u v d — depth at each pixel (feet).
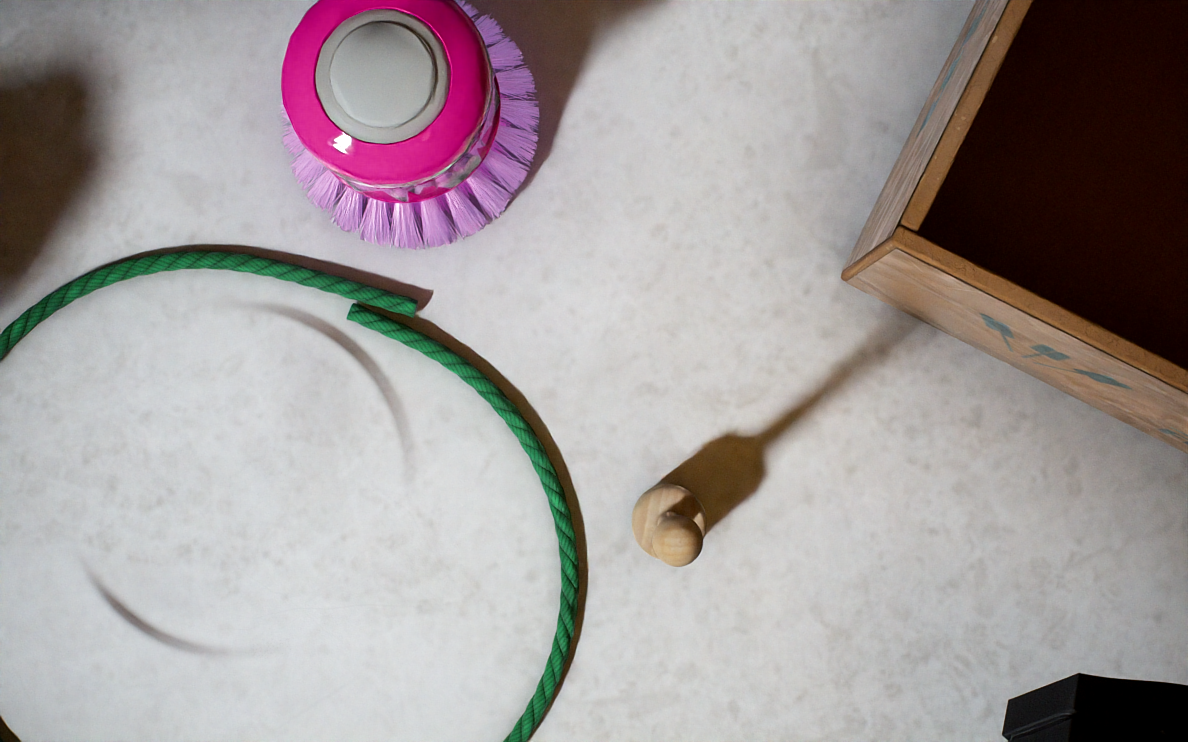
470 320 2.210
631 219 2.213
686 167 2.214
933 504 2.202
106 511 2.206
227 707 2.199
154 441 2.208
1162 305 2.181
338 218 2.191
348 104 1.926
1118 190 2.185
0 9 2.223
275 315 2.212
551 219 2.213
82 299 2.213
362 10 1.935
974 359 2.207
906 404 2.205
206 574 2.204
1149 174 2.185
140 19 2.222
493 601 2.201
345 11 1.936
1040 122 2.187
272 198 2.215
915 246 1.780
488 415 2.207
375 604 2.202
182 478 2.207
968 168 2.186
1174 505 2.201
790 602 2.200
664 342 2.209
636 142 2.215
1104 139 2.187
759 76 2.217
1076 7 2.191
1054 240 2.184
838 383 2.206
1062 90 2.188
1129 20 2.190
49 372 2.211
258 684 2.200
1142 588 2.198
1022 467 2.203
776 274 2.210
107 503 2.206
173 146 2.218
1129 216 2.184
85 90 2.220
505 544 2.203
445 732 2.197
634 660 2.199
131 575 2.204
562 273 2.211
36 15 2.223
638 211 2.213
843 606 2.199
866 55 2.217
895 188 2.012
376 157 1.934
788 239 2.211
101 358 2.211
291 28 2.221
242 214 2.215
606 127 2.216
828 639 2.198
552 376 2.208
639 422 2.206
